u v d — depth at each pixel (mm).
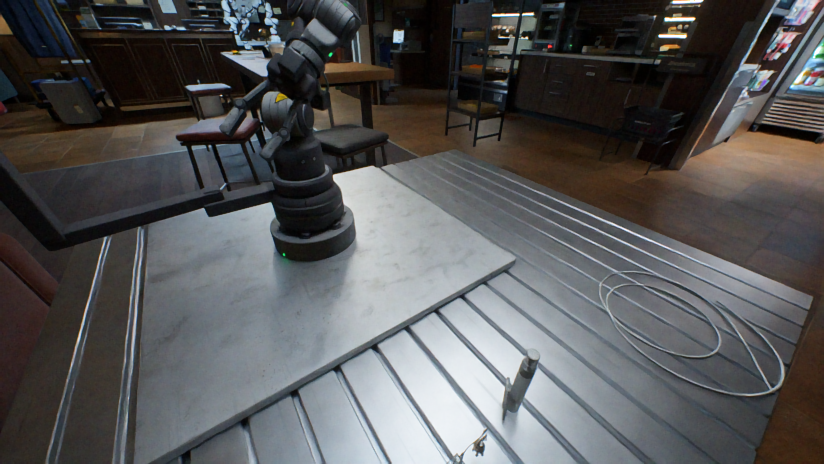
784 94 3862
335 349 413
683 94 2751
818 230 2075
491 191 869
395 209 741
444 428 348
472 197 836
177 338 424
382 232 655
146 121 4248
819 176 2888
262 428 345
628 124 3018
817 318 1423
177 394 360
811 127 3805
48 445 328
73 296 510
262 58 2438
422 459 322
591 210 783
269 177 2695
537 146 3540
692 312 500
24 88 5100
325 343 421
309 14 457
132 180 2604
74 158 3020
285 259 574
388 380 394
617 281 559
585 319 483
